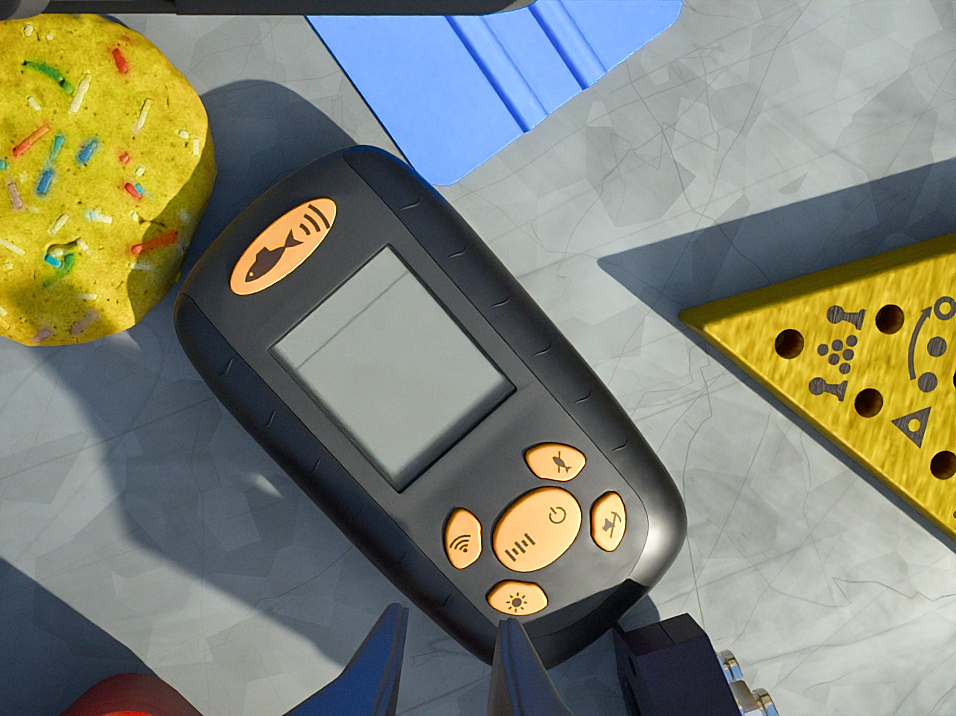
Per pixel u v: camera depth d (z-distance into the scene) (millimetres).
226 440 368
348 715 184
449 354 347
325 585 379
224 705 380
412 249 340
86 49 336
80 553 367
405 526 350
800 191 381
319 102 357
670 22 366
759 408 389
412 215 340
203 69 352
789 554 398
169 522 369
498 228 370
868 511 399
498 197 368
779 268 383
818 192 381
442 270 341
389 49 357
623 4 364
